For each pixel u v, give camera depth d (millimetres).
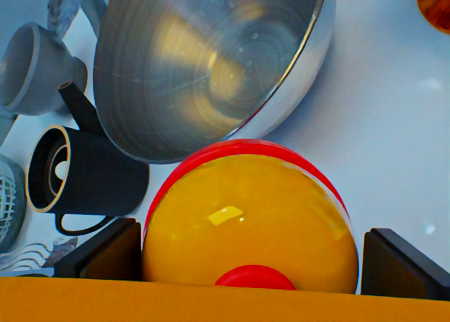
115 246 90
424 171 223
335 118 268
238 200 90
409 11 247
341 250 92
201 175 100
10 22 2261
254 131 213
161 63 359
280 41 315
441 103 224
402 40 247
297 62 178
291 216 89
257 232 88
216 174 98
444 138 219
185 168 118
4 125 2688
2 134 2600
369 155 247
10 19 2248
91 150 342
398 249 83
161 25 353
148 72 353
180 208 95
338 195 118
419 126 230
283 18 314
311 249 89
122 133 291
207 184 96
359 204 245
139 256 110
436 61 230
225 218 89
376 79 254
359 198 246
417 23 242
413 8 246
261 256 89
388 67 250
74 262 73
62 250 456
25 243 580
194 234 90
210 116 345
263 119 205
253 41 336
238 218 89
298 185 95
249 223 88
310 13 273
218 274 90
